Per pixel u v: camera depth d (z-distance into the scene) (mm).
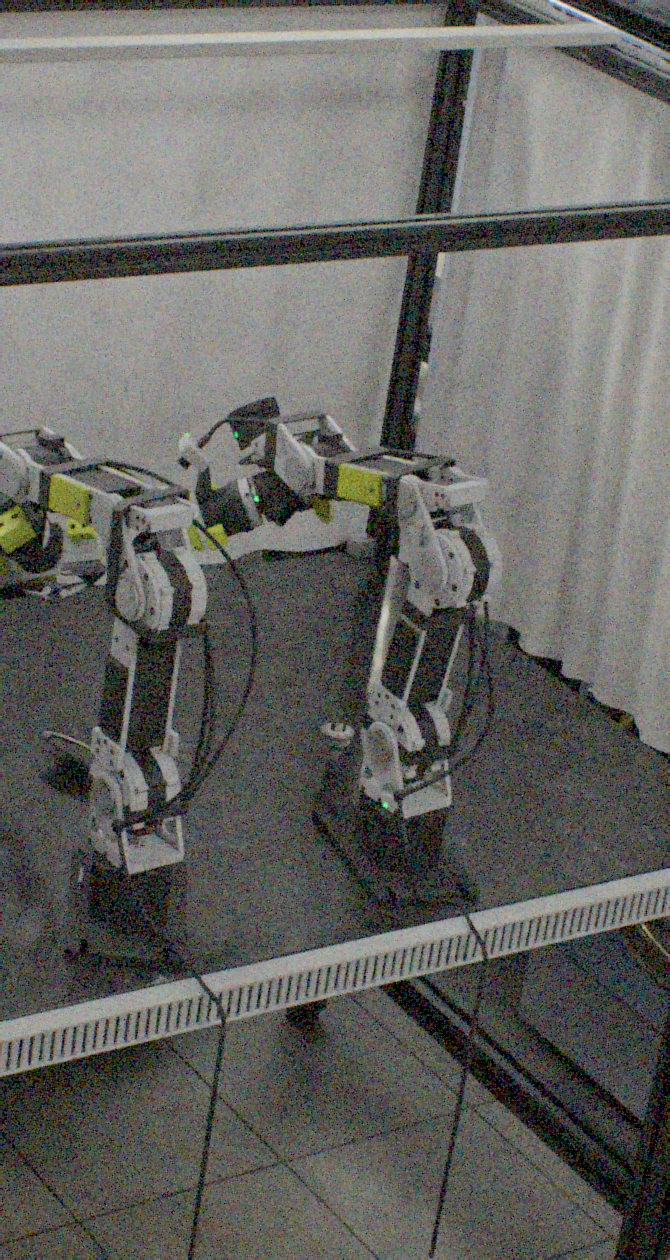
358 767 3605
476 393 4007
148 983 3109
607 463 3794
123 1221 3972
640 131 3662
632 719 4139
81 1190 4020
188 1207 4020
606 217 3006
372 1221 4050
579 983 4393
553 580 3915
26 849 3319
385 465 3324
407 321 4033
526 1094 3982
